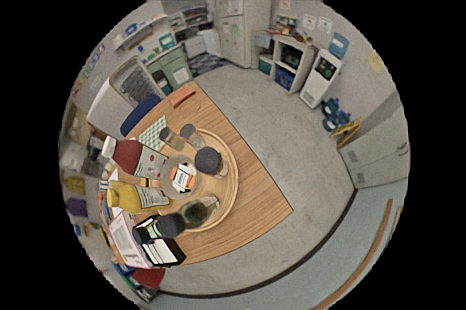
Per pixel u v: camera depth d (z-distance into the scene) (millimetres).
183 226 80
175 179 238
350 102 663
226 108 1271
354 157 694
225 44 1254
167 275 581
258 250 759
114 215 240
